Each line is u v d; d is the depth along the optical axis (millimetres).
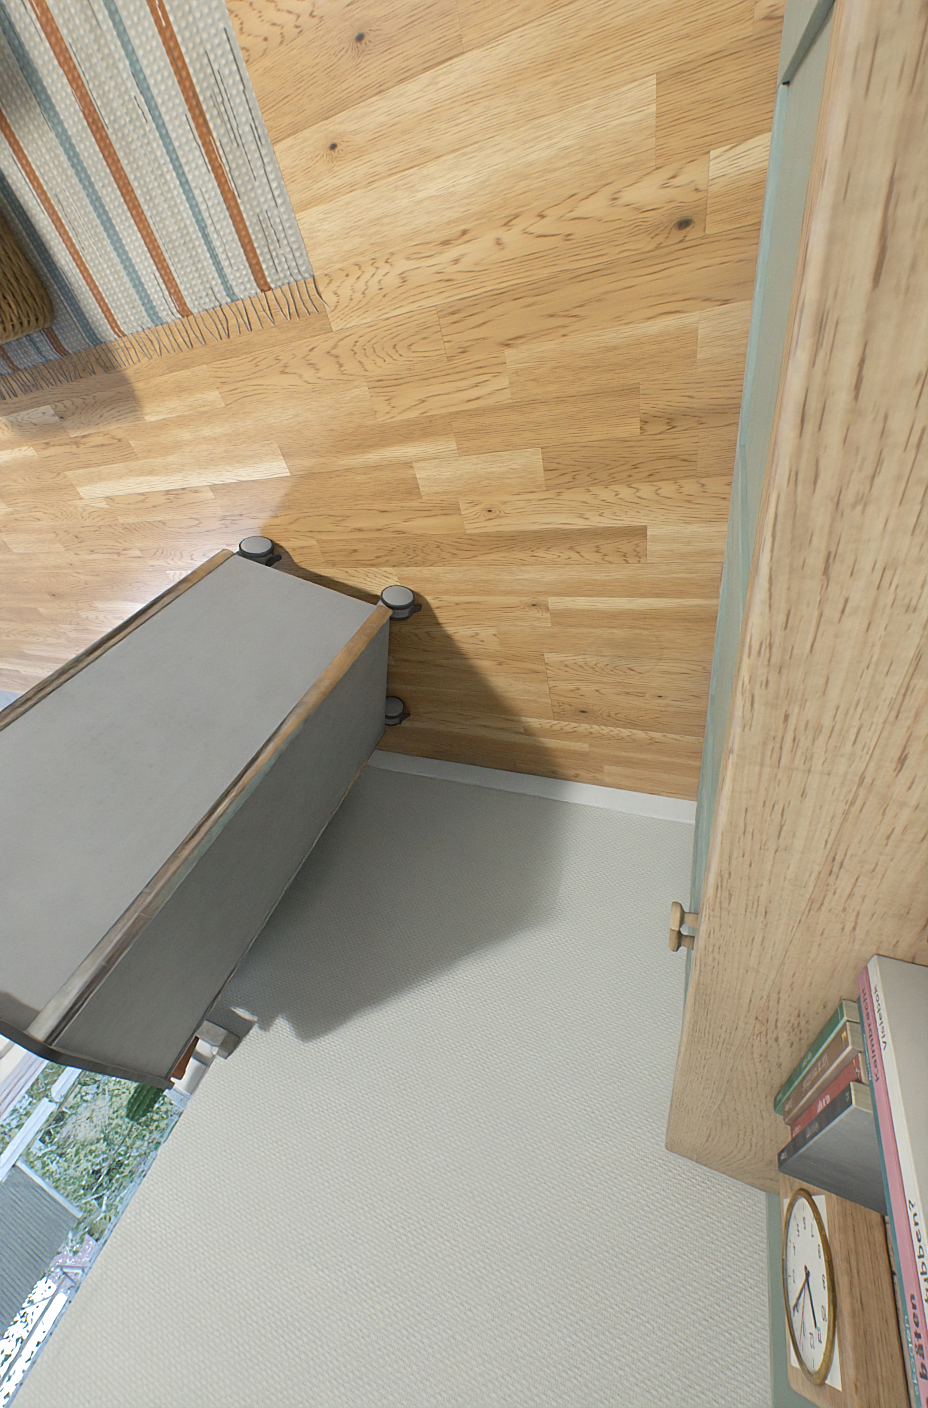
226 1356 734
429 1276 748
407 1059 960
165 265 816
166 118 683
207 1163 908
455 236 660
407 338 763
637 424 728
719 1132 595
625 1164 790
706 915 287
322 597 1035
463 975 1050
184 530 1235
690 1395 627
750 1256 697
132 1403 720
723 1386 626
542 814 1298
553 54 528
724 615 735
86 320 936
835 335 110
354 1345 715
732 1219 725
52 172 783
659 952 1002
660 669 999
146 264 826
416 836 1333
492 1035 959
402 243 686
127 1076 663
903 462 120
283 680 877
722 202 555
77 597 1641
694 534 802
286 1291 769
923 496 123
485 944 1087
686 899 1065
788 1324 513
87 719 776
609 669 1045
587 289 647
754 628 162
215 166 699
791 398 120
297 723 816
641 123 538
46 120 738
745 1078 441
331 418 895
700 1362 643
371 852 1326
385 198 660
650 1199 757
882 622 146
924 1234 186
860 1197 367
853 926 245
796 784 198
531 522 889
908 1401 405
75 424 1131
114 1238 859
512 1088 892
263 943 1202
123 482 1200
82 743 748
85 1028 572
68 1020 533
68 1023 533
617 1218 750
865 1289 446
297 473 1001
